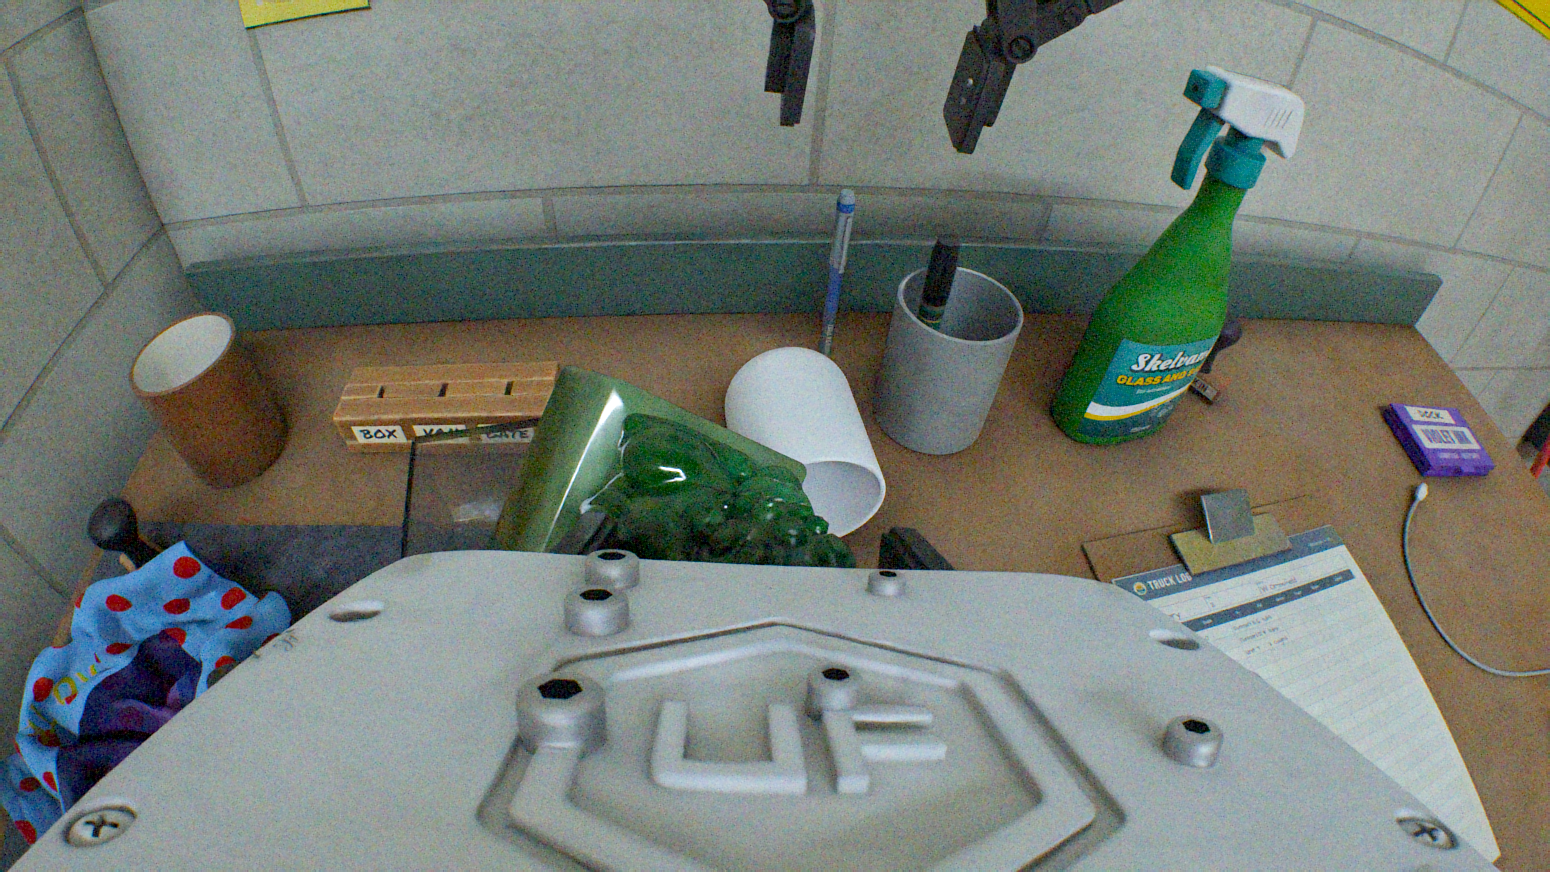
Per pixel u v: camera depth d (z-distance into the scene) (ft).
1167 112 1.569
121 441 1.355
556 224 1.693
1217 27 1.396
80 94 1.111
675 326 1.764
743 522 0.466
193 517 1.234
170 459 1.338
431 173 1.548
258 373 1.313
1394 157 1.655
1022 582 0.258
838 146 1.609
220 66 1.254
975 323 1.504
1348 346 1.916
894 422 1.483
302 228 1.598
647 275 1.697
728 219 1.733
